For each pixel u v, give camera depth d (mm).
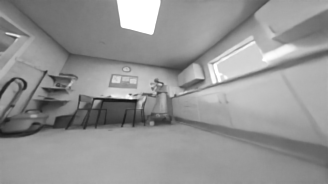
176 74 3147
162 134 1122
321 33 828
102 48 2166
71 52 2318
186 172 444
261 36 1251
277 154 622
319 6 698
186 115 1848
